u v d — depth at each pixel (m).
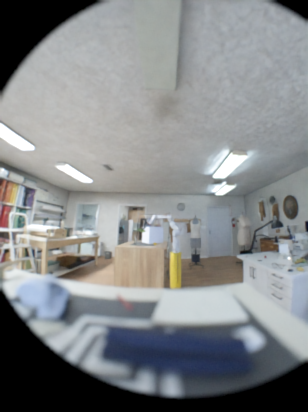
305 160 2.653
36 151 2.166
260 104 1.408
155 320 0.365
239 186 4.687
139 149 2.403
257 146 2.272
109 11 0.574
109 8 0.556
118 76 1.086
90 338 0.261
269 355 0.217
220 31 0.748
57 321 0.288
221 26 0.713
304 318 1.044
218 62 0.992
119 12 0.593
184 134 2.016
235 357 0.206
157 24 0.650
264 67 0.985
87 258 3.211
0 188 2.237
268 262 1.631
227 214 5.878
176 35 0.727
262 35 0.733
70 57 0.821
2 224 2.261
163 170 3.355
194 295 0.551
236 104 1.442
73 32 0.645
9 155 2.148
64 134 1.816
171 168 3.242
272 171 3.335
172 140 2.163
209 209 5.852
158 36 0.728
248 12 0.599
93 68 0.967
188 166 3.135
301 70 0.936
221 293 0.560
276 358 0.204
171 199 5.711
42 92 1.068
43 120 1.458
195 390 0.154
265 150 2.383
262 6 0.546
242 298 0.527
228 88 1.246
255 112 1.535
